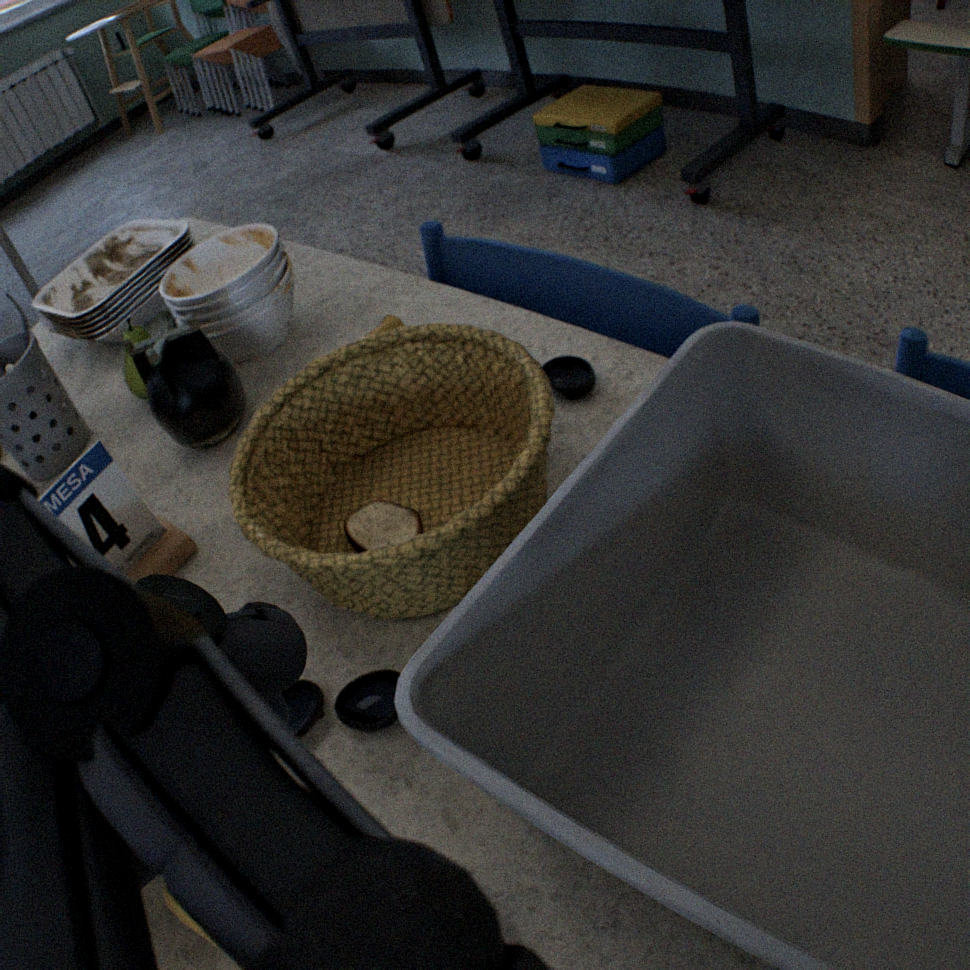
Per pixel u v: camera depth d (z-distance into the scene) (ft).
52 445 2.427
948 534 1.374
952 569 1.414
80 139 14.485
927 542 1.426
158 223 3.112
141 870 0.296
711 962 1.134
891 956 1.033
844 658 1.430
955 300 5.070
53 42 12.989
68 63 13.427
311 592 1.880
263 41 10.783
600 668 1.530
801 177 6.622
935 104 7.356
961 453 1.247
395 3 8.532
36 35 12.689
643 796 1.363
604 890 1.272
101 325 2.815
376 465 2.088
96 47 13.694
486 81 9.882
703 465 1.605
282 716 0.352
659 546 1.560
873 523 1.504
